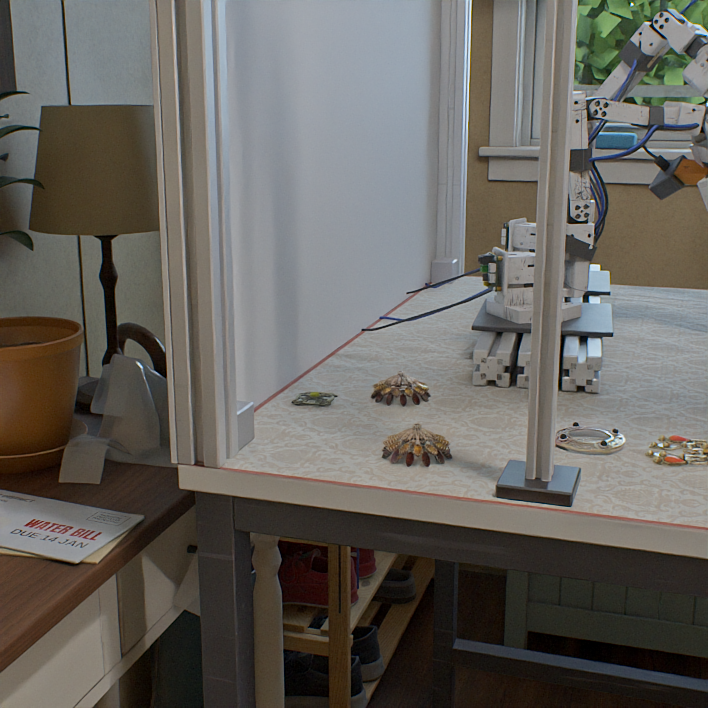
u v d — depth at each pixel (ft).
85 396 4.425
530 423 2.650
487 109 7.724
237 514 2.921
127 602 3.343
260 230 3.332
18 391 3.593
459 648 6.147
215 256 2.736
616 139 7.408
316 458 2.947
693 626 6.902
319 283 3.900
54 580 2.899
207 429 2.847
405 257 5.034
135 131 4.115
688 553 2.500
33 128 3.735
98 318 5.072
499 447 3.034
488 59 7.634
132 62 5.204
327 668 6.532
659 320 4.653
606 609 7.082
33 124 4.444
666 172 4.144
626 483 2.760
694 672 7.190
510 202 7.840
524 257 3.949
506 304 3.993
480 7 7.561
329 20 3.779
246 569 3.053
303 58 3.567
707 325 4.556
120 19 5.063
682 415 3.324
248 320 3.298
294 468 2.870
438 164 5.501
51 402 3.681
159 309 5.677
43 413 3.675
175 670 5.348
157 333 5.676
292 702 6.376
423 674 7.168
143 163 4.143
